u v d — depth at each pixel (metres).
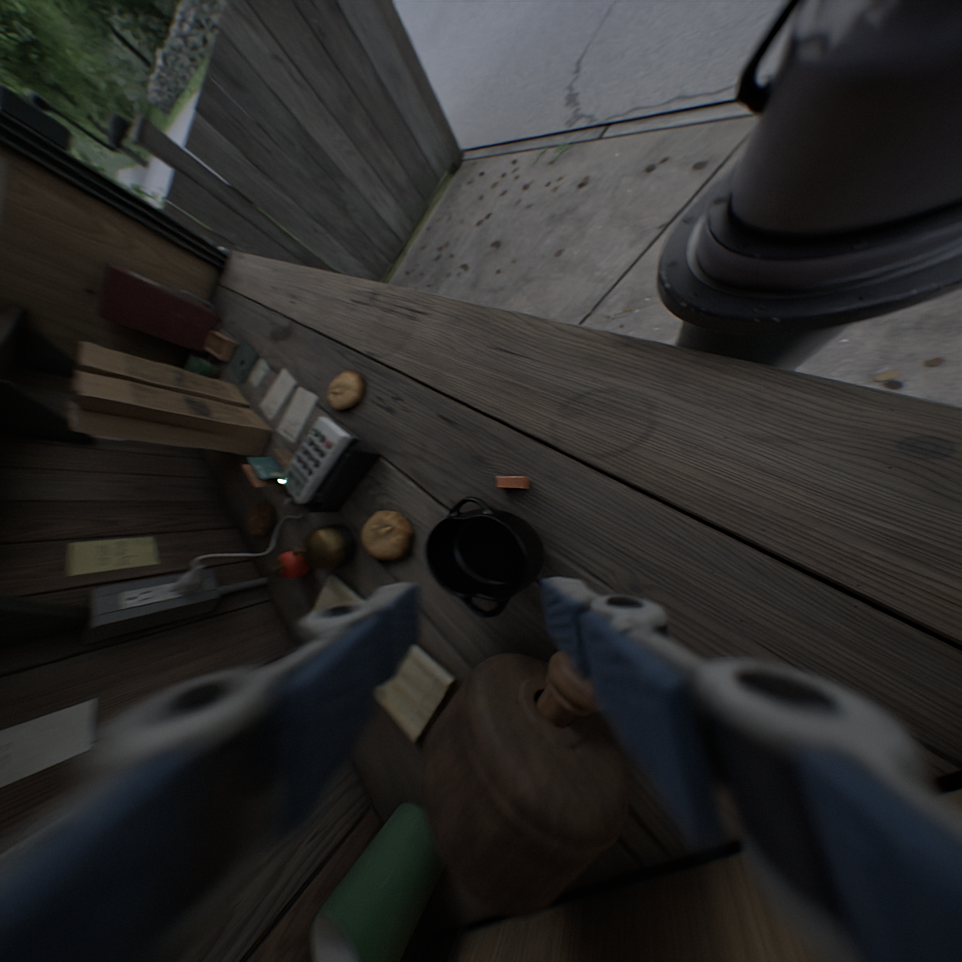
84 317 0.812
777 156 0.115
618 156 1.104
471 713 0.167
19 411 0.525
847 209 0.116
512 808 0.133
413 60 1.227
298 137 1.186
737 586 0.180
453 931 0.251
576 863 0.129
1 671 0.279
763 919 0.138
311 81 1.106
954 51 0.077
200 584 0.414
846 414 0.164
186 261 0.849
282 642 0.434
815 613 0.162
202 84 0.981
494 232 1.392
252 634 0.423
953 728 0.135
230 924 0.220
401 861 0.241
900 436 0.153
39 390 0.709
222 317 0.842
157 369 0.572
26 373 0.747
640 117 1.078
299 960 0.221
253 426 0.540
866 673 0.150
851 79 0.088
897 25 0.080
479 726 0.159
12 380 0.694
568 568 0.236
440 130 1.444
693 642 0.188
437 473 0.325
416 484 0.347
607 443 0.231
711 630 0.184
